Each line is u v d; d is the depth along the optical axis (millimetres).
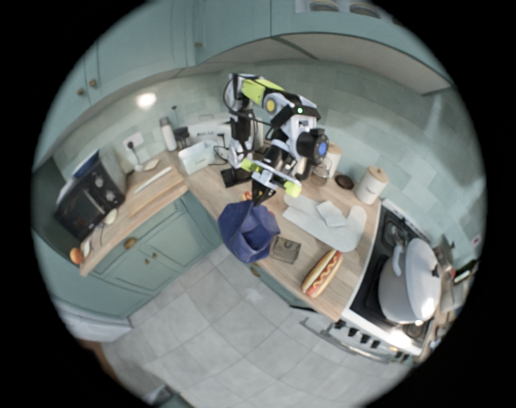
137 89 399
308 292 241
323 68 345
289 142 234
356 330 201
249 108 353
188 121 778
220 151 644
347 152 529
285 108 188
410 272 137
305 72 411
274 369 492
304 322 490
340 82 344
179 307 837
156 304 803
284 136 252
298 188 244
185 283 1004
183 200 632
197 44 280
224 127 535
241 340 696
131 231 417
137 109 504
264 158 273
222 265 1157
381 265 298
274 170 263
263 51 319
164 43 209
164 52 252
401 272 160
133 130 566
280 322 808
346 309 235
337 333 369
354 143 477
